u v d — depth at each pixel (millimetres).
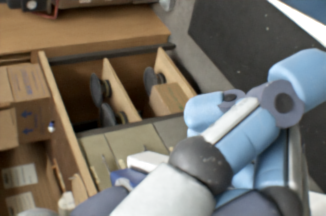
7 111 2338
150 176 103
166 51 2748
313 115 1588
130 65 2662
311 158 1624
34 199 2201
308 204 116
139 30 2606
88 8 2735
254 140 105
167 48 2574
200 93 2404
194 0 2326
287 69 112
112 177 684
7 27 2386
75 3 2427
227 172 101
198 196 95
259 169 111
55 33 2418
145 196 97
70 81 2519
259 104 108
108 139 1818
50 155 2335
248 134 105
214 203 98
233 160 103
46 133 2172
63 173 1999
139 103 2933
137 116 2030
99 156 1728
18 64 2278
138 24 2667
